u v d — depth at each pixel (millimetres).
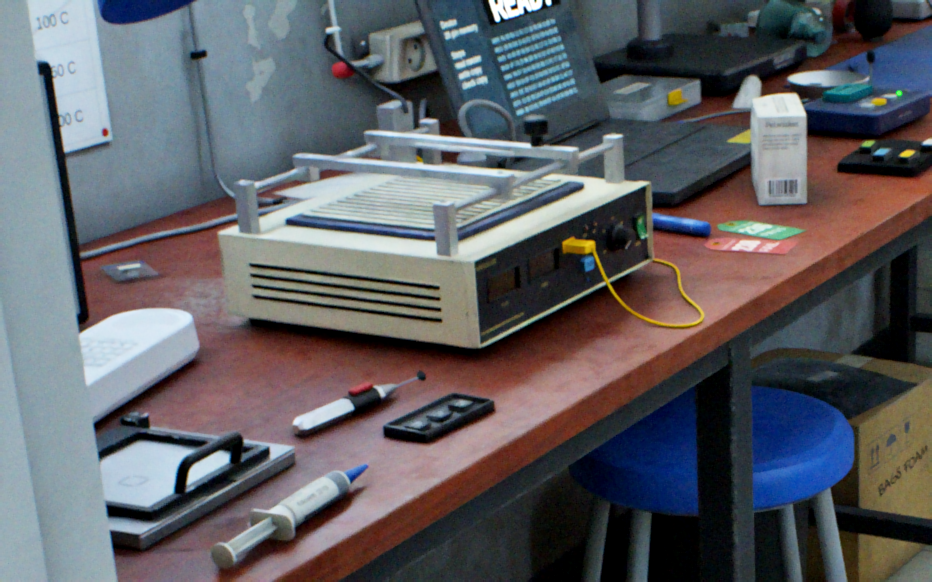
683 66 2668
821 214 2063
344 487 1366
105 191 2051
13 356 780
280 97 2267
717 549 1930
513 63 2267
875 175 2217
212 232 2056
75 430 816
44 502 807
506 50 2258
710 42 2837
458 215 1705
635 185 1833
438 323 1649
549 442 1520
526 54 2294
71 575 827
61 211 1705
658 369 1656
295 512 1317
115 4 1443
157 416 1540
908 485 3171
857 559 3063
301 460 1445
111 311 1803
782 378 3115
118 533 1302
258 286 1728
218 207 2154
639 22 2730
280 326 1749
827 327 3737
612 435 1677
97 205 2044
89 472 827
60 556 820
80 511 826
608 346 1674
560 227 1727
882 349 3997
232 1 2172
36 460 800
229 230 1722
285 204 2123
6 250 768
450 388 1584
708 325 1725
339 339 1710
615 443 2168
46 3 1936
